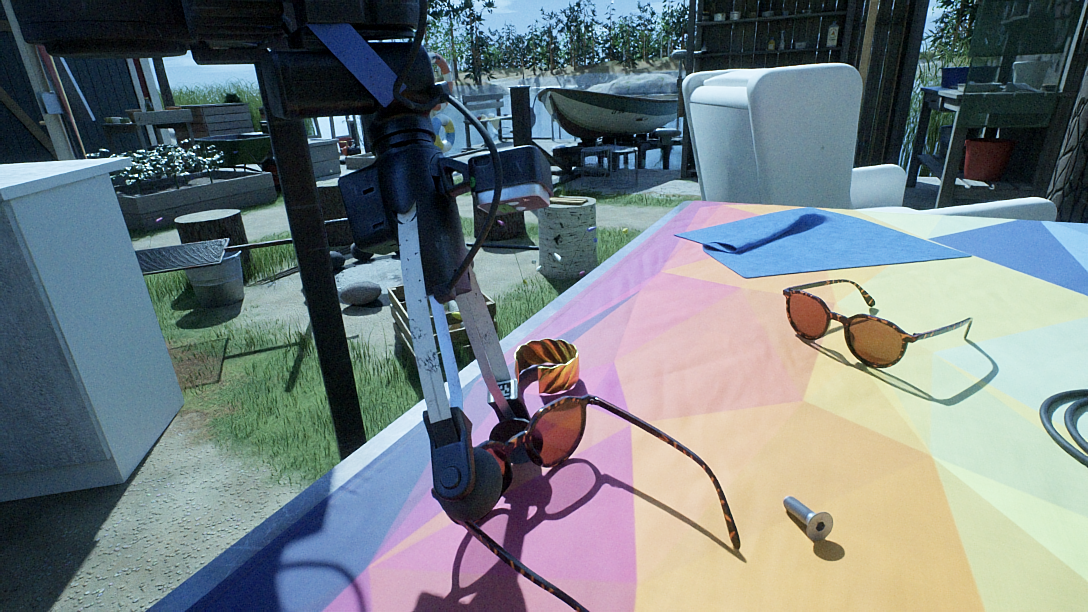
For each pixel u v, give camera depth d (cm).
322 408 190.2
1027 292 69.5
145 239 427.4
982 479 38.6
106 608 118.8
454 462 29.4
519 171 33.6
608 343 60.7
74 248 147.7
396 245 37.7
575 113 570.2
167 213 466.6
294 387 204.5
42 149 601.0
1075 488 37.4
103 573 127.6
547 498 38.5
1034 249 85.2
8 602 121.2
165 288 305.8
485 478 29.9
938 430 44.0
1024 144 388.3
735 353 57.4
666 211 446.8
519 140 496.9
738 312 67.2
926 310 65.6
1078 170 246.1
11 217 127.6
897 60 505.7
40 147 599.3
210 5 30.3
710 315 66.7
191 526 140.5
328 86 32.2
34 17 42.9
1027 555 32.5
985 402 47.3
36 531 141.0
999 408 46.4
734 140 158.3
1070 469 39.2
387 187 34.8
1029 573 31.4
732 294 72.7
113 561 130.8
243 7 31.0
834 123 136.4
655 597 30.9
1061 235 91.4
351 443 78.0
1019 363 53.2
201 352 229.8
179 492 152.7
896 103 525.5
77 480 154.3
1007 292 69.7
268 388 201.3
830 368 53.8
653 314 67.6
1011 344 56.9
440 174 36.1
